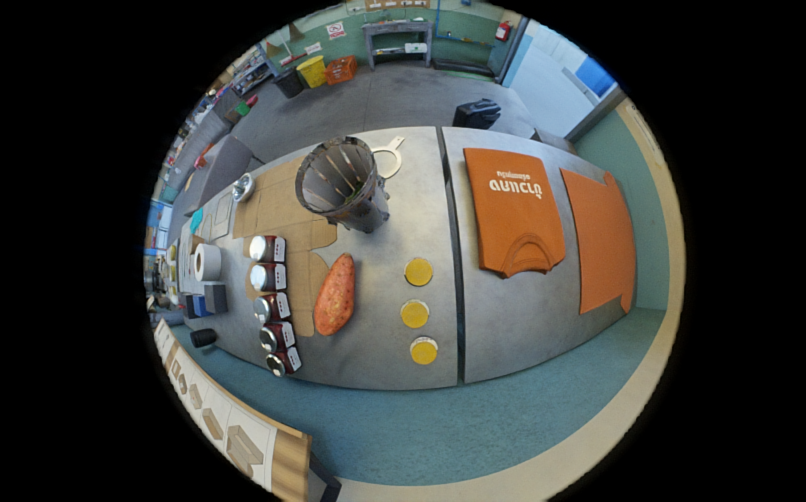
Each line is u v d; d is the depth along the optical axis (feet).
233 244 1.421
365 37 2.295
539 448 0.422
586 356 1.150
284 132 4.286
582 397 0.648
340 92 4.377
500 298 1.397
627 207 1.470
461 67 4.162
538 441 0.487
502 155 1.329
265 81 4.825
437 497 0.267
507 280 1.405
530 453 0.417
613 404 0.317
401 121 4.250
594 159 2.114
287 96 4.194
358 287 1.401
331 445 0.637
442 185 1.445
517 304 1.394
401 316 1.358
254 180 1.452
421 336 1.382
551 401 0.814
